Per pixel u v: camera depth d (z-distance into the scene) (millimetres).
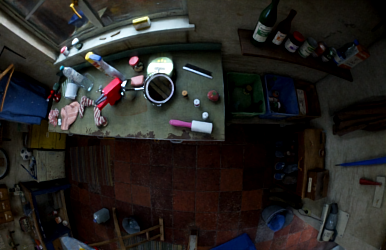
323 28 383
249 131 1546
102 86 770
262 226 1327
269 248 1240
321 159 847
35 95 792
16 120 556
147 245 1362
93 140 1659
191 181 1496
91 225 1437
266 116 1042
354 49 327
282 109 1092
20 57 387
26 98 679
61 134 1582
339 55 411
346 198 499
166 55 768
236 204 1413
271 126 1536
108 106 740
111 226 1431
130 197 1499
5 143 610
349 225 368
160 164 1549
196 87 718
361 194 368
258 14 456
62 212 1260
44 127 1226
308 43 436
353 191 451
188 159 1541
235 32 607
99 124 684
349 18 227
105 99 638
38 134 1105
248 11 452
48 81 897
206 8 466
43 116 936
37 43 414
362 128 447
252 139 1529
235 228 1355
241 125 1564
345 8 196
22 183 792
